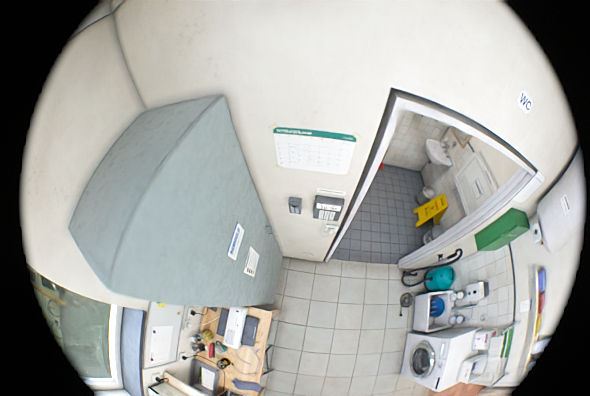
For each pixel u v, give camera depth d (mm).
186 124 369
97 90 211
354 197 926
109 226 208
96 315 1104
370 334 1592
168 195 317
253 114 539
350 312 1764
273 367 1388
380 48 295
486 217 752
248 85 445
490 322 693
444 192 2145
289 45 332
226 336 983
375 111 458
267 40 322
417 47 256
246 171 745
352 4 211
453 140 1901
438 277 1573
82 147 230
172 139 337
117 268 171
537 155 243
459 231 1034
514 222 544
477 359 493
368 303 1810
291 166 738
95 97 217
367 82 387
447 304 1414
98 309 1207
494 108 270
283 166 746
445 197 1904
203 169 440
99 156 326
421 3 145
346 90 423
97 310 1182
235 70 401
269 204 1056
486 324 734
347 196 855
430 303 1515
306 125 552
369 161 692
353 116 491
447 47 215
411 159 2765
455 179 1799
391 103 448
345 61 350
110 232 202
